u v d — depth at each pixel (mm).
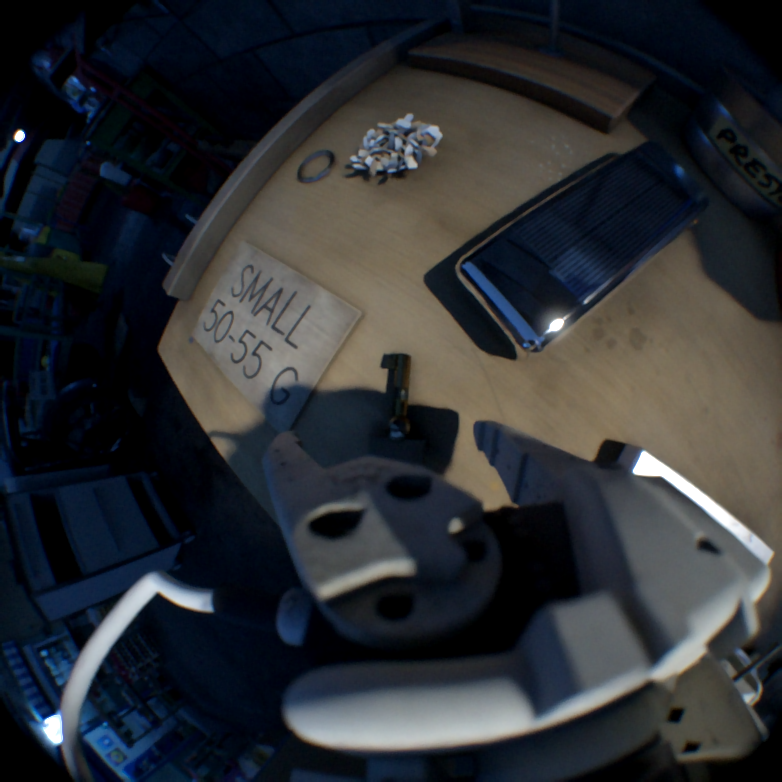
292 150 155
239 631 991
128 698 943
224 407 165
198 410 173
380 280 136
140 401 1120
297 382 143
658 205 74
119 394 1007
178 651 1271
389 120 137
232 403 162
